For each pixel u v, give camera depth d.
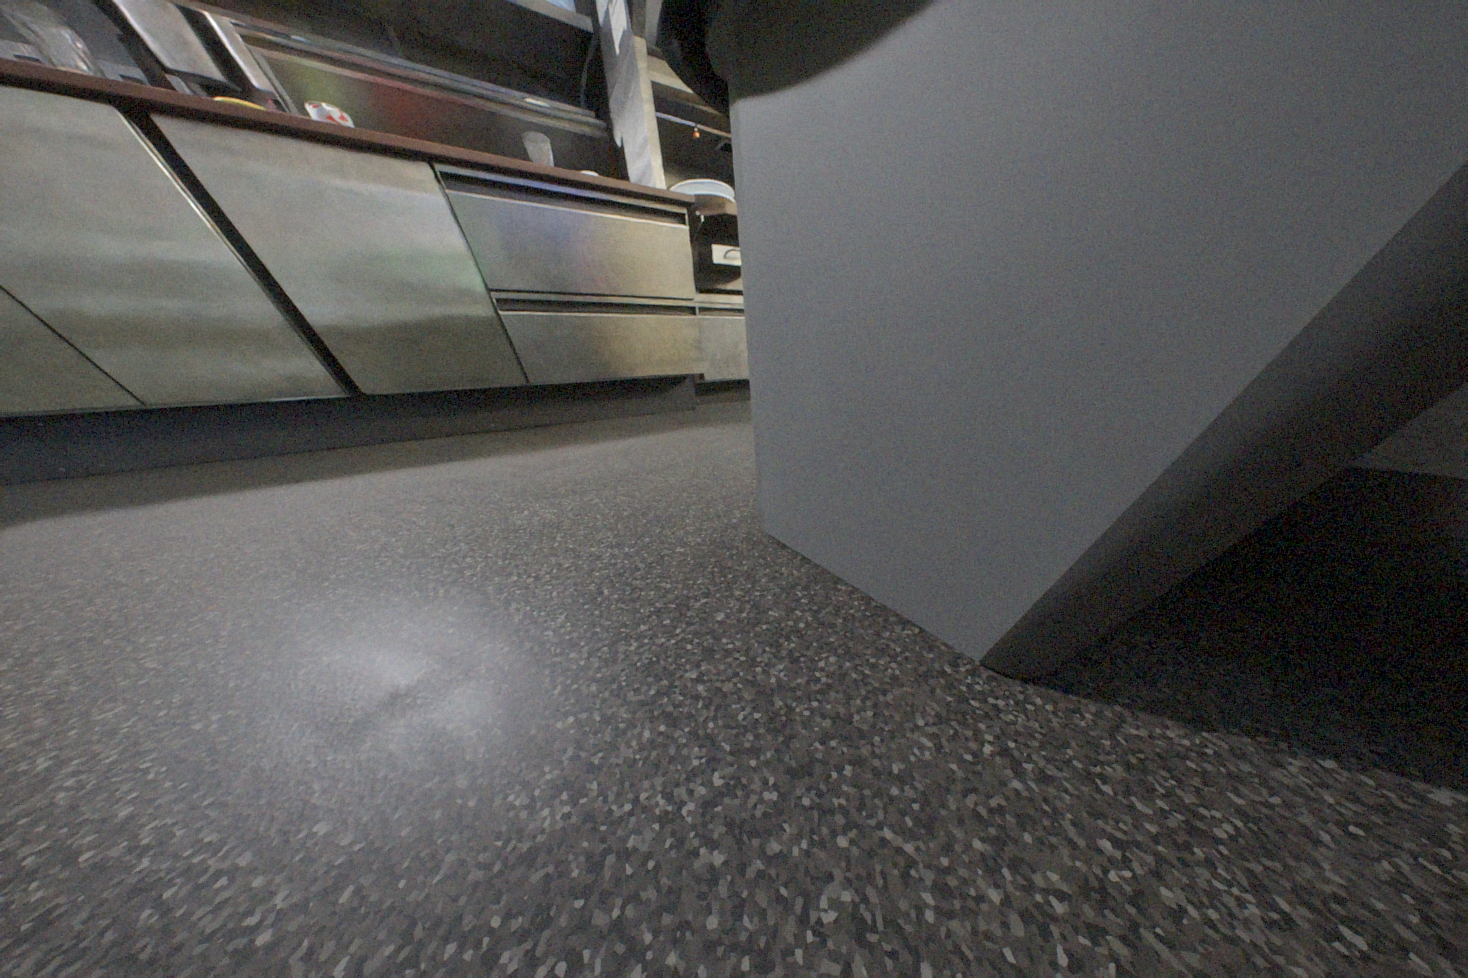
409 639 0.277
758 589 0.319
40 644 0.290
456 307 0.943
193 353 0.771
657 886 0.140
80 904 0.142
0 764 0.197
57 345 0.687
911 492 0.214
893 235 0.161
